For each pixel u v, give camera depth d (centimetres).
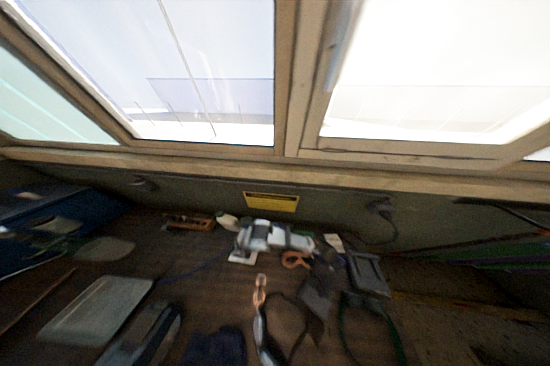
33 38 27.9
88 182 72.4
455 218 53.5
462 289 104.3
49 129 51.7
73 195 58.5
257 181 49.7
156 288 46.5
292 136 36.2
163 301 39.7
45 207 52.4
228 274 50.9
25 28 27.2
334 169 44.4
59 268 51.5
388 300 45.0
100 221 69.0
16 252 47.9
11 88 39.0
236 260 54.4
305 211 67.0
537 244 54.1
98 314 40.4
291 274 51.4
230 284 48.0
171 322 37.2
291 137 36.5
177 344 35.7
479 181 38.9
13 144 60.6
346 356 34.6
